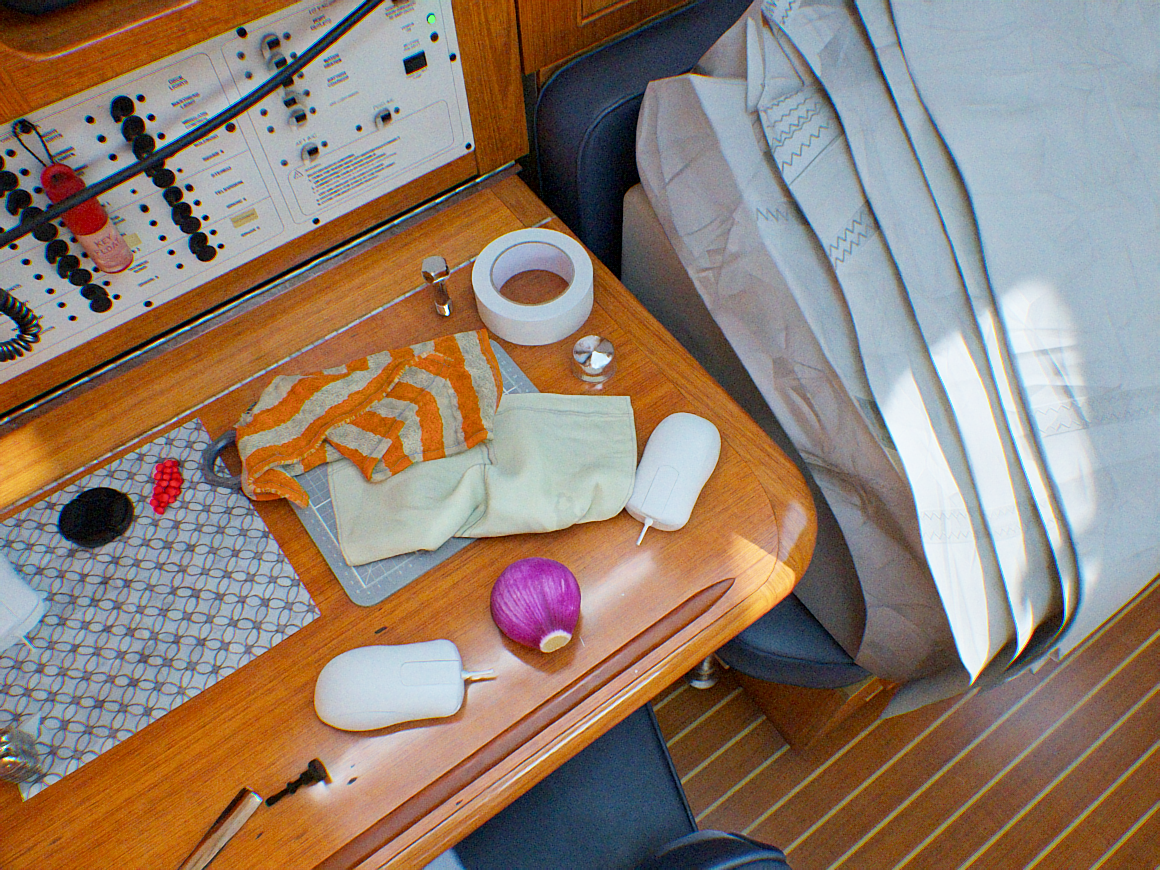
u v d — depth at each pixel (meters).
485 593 0.737
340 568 0.746
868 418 0.711
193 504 0.781
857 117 0.749
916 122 0.748
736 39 0.781
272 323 0.881
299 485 0.766
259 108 0.757
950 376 0.715
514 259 0.889
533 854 0.917
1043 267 0.737
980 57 0.764
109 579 0.747
